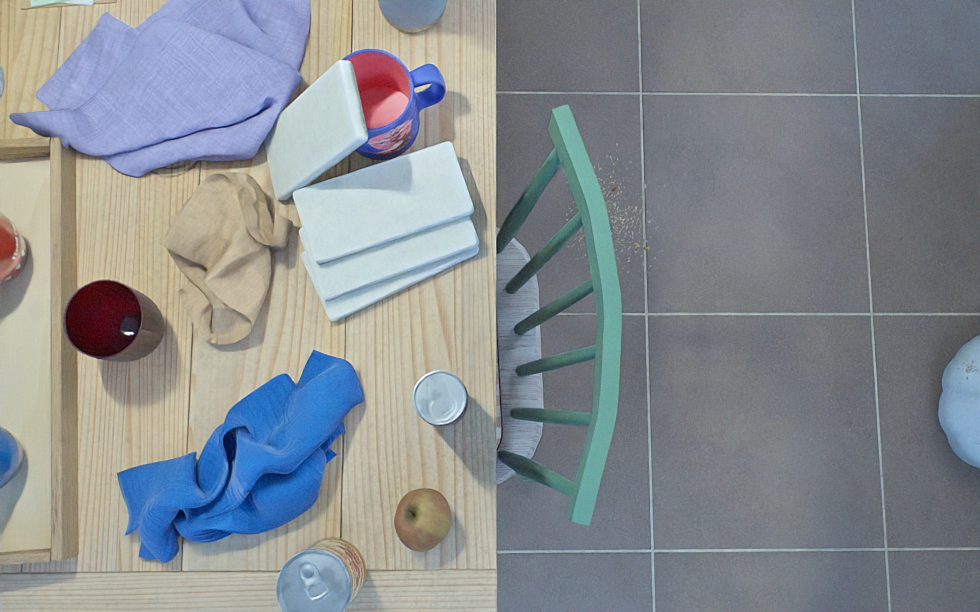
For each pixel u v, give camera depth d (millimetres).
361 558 974
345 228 990
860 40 1884
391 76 1019
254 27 1017
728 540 1732
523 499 1733
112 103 1039
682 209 1822
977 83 1877
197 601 972
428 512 937
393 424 1004
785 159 1843
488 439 1005
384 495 993
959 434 1682
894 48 1883
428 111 1056
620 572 1718
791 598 1720
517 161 1827
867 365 1788
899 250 1822
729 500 1743
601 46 1867
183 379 1005
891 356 1791
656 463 1749
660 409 1764
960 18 1897
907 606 1724
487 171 1048
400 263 1001
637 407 1763
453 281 1029
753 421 1766
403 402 1008
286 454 933
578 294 1032
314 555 881
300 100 966
